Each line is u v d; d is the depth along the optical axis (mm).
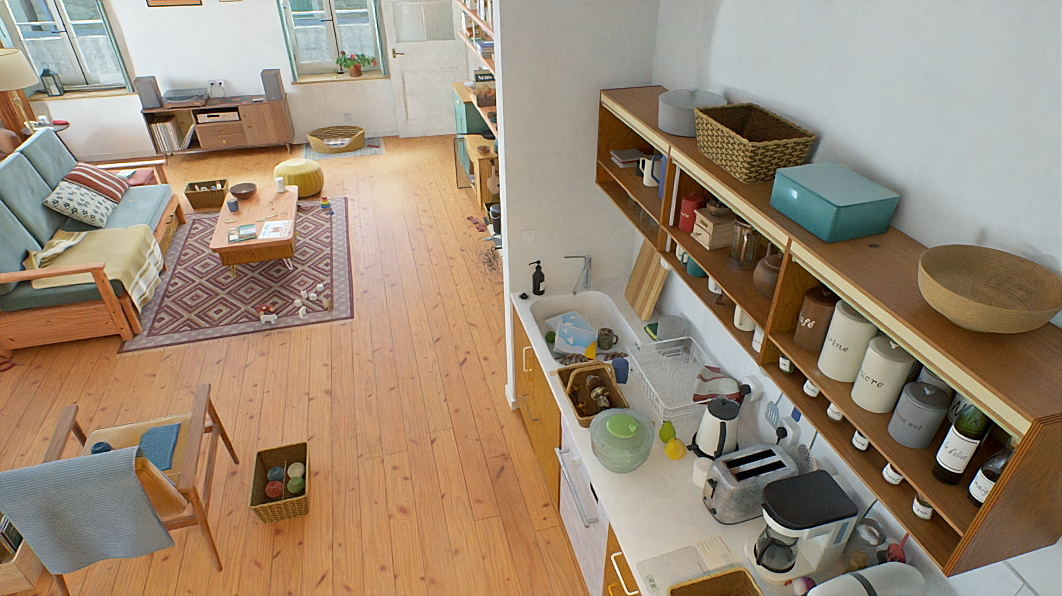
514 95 2830
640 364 2881
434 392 4027
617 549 2215
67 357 4302
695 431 2558
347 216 6137
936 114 1520
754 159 1869
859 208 1577
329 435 3708
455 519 3223
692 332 2942
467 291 5027
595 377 2706
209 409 3227
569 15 2706
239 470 3484
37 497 2361
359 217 6129
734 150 1929
